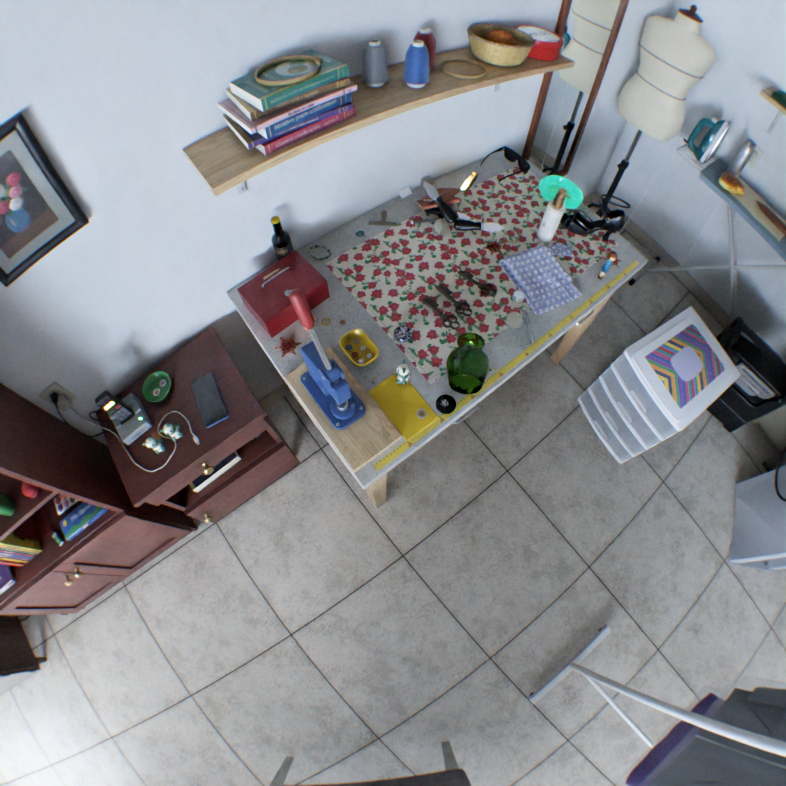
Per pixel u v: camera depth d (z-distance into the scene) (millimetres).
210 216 947
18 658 1101
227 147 739
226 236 1033
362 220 1310
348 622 1523
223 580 1565
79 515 1059
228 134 760
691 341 1514
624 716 1196
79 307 846
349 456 981
